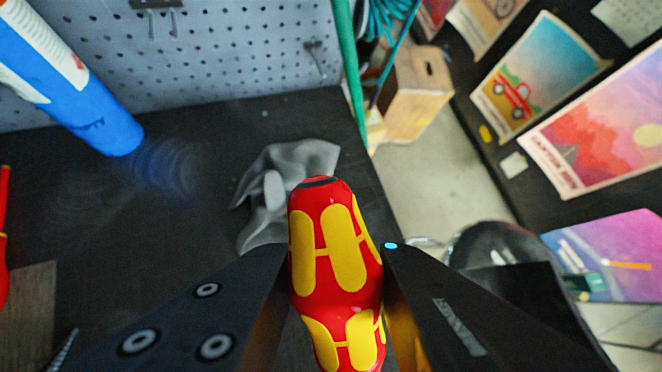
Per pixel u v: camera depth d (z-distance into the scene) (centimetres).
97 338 31.8
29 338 30.8
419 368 5.6
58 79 27.7
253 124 46.6
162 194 39.6
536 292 34.1
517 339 5.5
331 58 46.2
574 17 106.2
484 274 42.7
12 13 22.5
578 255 124.9
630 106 95.6
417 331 5.8
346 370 8.8
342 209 8.1
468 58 159.0
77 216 36.7
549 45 115.8
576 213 122.5
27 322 31.4
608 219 108.1
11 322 31.1
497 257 65.9
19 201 36.3
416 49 133.4
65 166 39.0
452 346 5.3
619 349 137.3
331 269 7.9
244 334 5.7
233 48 38.6
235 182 42.0
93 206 37.5
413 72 126.7
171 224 38.1
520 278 36.3
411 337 6.3
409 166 161.4
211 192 40.8
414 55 131.4
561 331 31.9
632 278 108.2
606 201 110.5
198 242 37.7
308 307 8.1
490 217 156.2
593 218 116.5
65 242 35.2
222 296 7.1
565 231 125.6
